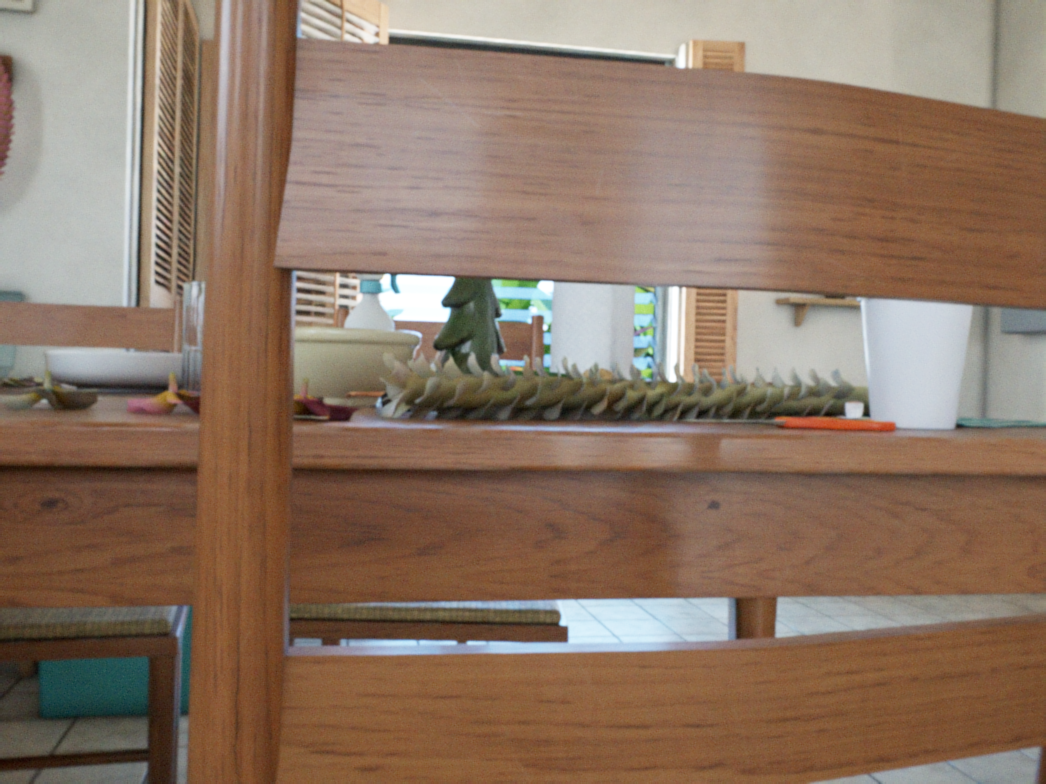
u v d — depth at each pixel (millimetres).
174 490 653
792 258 346
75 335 1730
